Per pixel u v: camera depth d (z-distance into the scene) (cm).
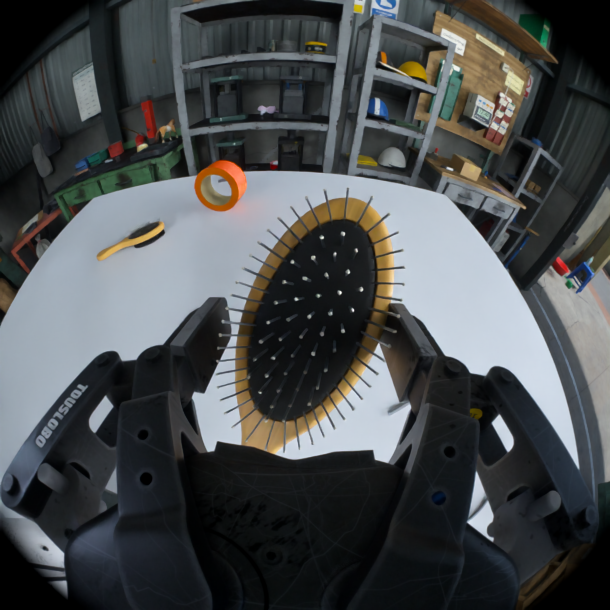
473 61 64.0
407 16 55.8
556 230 115.0
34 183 103.3
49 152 83.2
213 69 83.2
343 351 8.9
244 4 39.1
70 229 57.2
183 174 158.1
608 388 92.9
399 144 134.7
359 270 8.6
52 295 38.0
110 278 43.0
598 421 74.7
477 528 17.9
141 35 50.1
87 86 64.1
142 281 43.0
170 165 115.4
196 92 102.4
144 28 46.0
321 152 143.7
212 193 59.5
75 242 51.8
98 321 35.8
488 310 45.6
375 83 112.9
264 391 9.3
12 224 122.8
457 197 118.6
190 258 47.9
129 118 102.6
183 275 44.7
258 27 71.5
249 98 114.1
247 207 62.0
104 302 38.8
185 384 6.2
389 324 8.8
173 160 117.5
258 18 56.6
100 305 38.2
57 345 30.6
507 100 77.2
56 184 119.6
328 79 97.1
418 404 6.0
